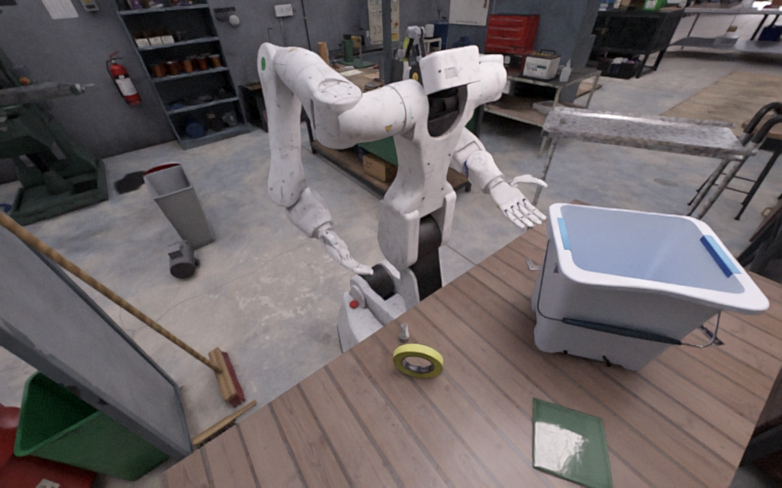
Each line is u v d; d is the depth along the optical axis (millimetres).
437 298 1003
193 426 1417
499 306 967
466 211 2589
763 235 1834
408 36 2285
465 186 2730
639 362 762
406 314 961
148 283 2128
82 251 2430
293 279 2090
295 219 840
